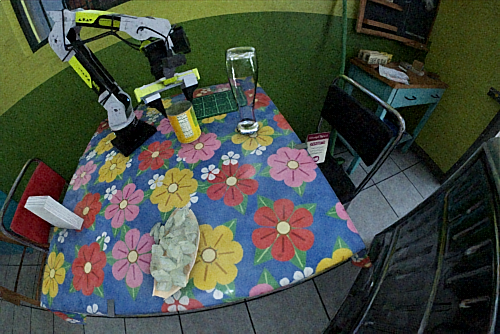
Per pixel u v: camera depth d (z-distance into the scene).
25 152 0.552
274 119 0.535
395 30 0.728
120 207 0.341
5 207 0.221
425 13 0.664
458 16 0.558
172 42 0.331
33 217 0.327
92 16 0.204
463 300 0.150
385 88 0.755
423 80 0.776
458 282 0.195
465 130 0.853
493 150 0.231
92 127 0.711
